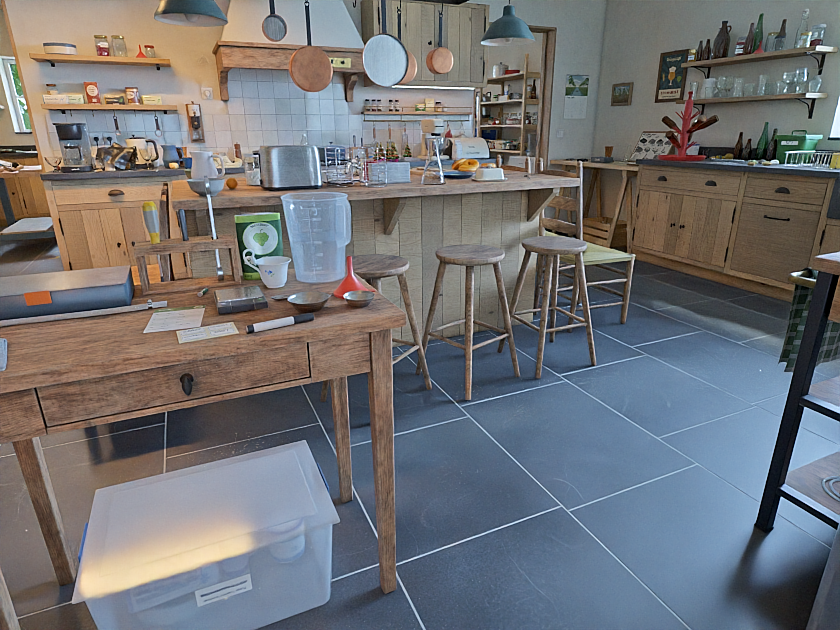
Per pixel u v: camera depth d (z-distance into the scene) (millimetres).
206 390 1042
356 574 1469
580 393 2461
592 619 1330
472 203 2928
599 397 2424
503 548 1557
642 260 4883
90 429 2192
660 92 5069
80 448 2062
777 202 3647
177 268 4021
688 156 4646
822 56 3789
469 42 4708
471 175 2883
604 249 3319
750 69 4273
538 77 6424
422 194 2467
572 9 5393
